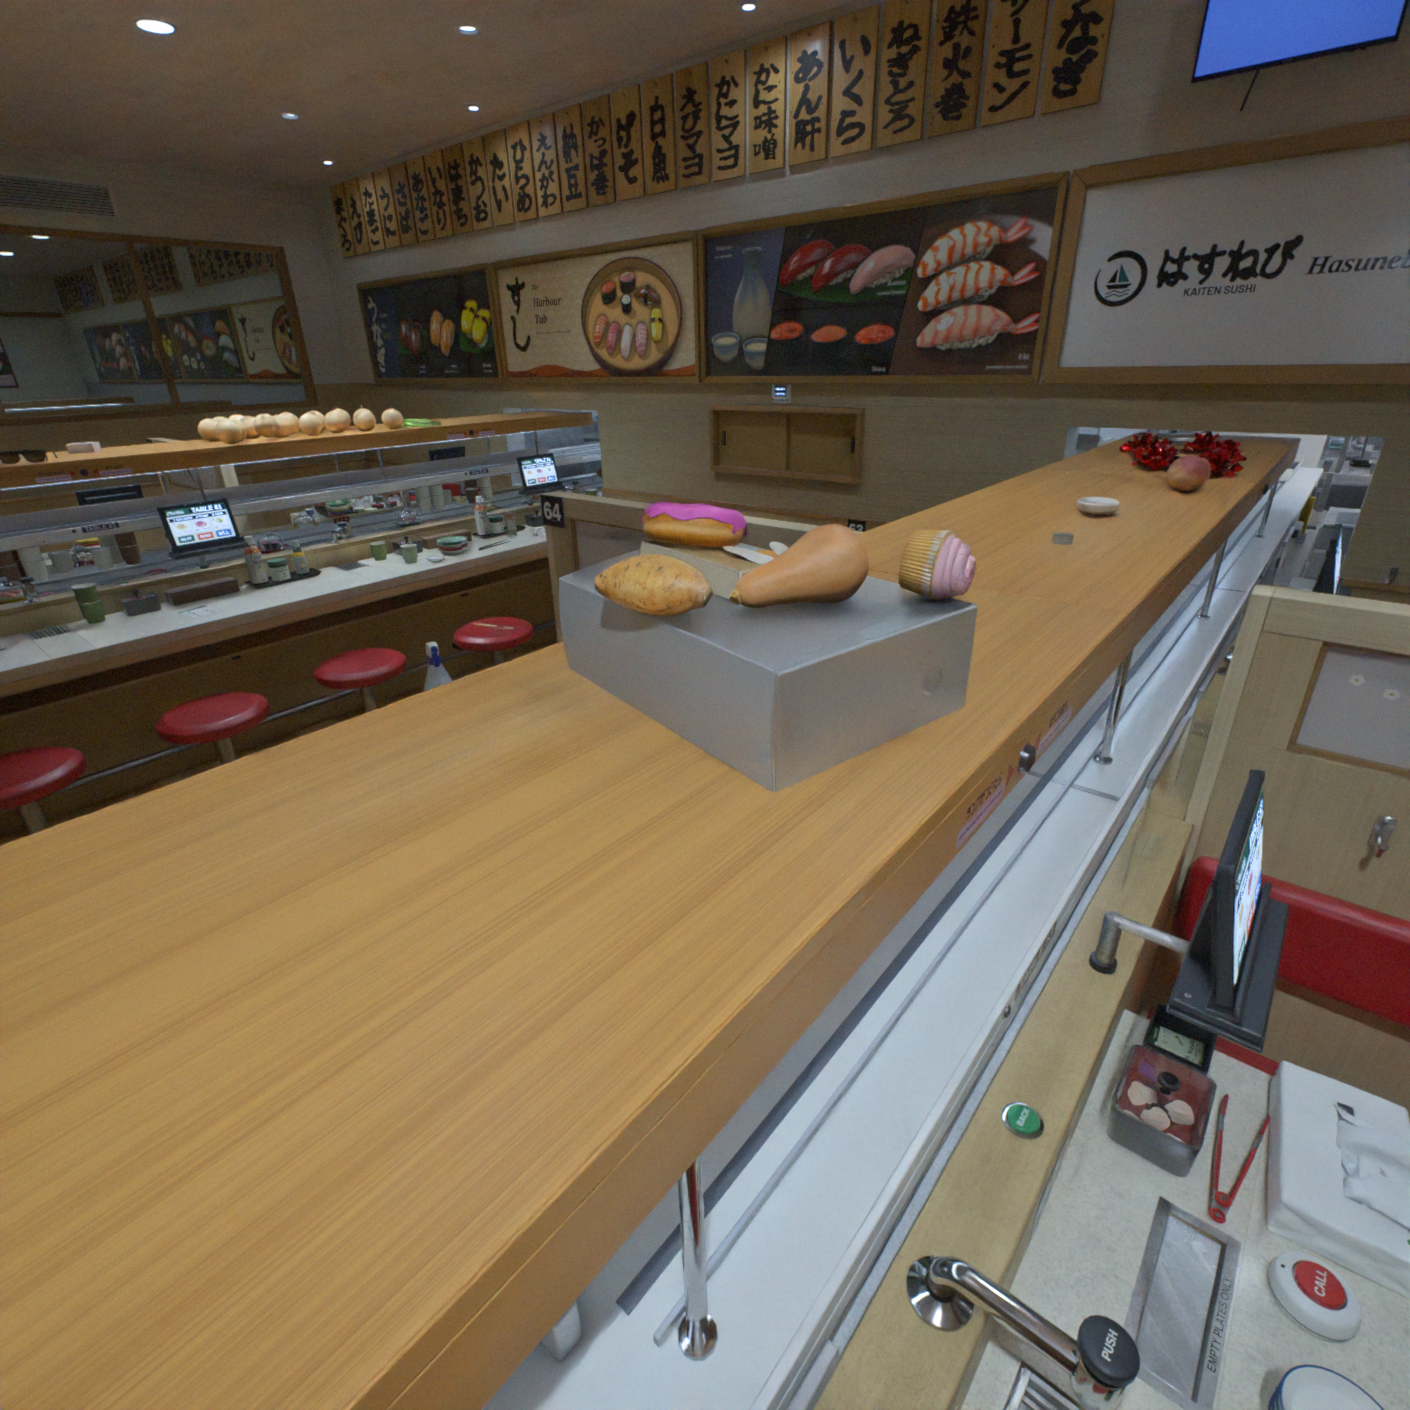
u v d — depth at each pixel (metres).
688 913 0.448
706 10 2.892
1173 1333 0.741
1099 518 1.440
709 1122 0.387
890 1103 0.614
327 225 5.586
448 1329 0.268
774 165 3.237
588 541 2.163
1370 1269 0.771
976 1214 0.736
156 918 0.456
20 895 0.479
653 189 3.663
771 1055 0.426
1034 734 0.712
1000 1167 0.778
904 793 0.564
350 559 3.639
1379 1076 1.272
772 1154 0.578
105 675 2.911
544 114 3.960
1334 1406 0.652
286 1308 0.265
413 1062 0.357
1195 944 0.886
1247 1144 0.911
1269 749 1.215
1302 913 1.214
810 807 0.549
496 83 3.592
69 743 2.918
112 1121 0.333
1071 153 2.575
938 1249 0.708
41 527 2.991
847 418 3.464
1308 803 1.206
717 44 3.211
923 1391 0.612
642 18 2.945
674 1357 0.462
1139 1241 0.816
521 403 4.847
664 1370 0.456
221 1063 0.360
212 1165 0.314
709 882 0.474
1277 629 1.153
